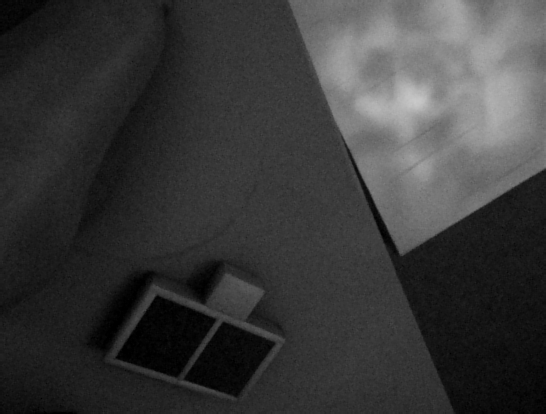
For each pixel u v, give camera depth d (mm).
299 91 180
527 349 1534
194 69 167
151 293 185
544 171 1262
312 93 182
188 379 207
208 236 195
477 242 1302
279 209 198
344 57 313
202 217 190
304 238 207
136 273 193
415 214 381
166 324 193
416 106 342
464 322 1414
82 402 210
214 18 162
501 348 1501
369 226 214
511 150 380
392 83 330
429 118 349
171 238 190
